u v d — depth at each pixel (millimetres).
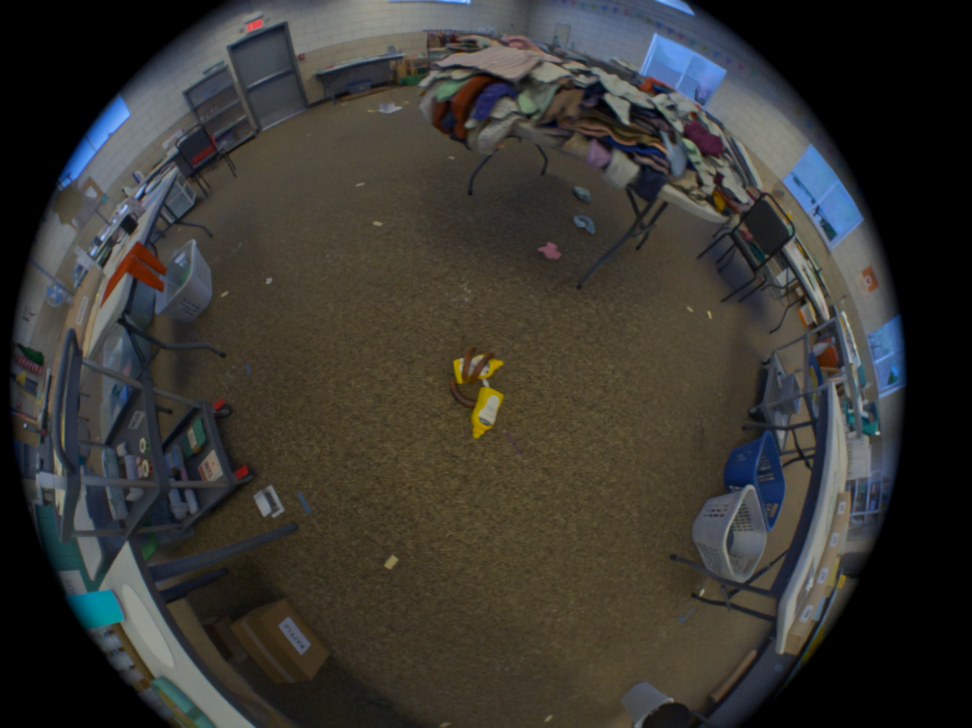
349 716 484
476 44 380
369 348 1053
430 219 1295
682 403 1033
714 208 462
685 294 1255
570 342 1095
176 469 686
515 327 1104
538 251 1250
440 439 958
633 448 964
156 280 494
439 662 671
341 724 444
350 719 474
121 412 416
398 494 893
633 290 1216
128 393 696
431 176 1445
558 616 748
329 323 1083
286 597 714
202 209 1490
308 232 1267
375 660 655
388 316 1100
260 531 801
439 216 1305
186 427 768
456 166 1500
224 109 1252
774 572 628
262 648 455
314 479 889
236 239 1282
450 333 1084
